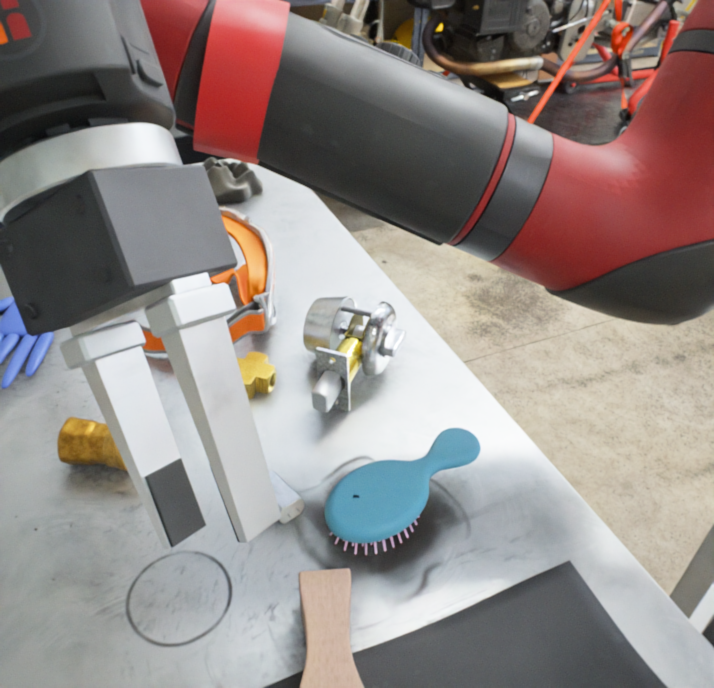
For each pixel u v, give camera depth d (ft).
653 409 5.868
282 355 1.905
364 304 2.110
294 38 1.214
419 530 1.455
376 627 1.283
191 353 0.793
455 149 1.233
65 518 1.458
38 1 0.642
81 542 1.412
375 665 1.216
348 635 1.156
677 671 1.232
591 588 1.359
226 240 0.864
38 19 0.642
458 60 8.518
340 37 1.265
